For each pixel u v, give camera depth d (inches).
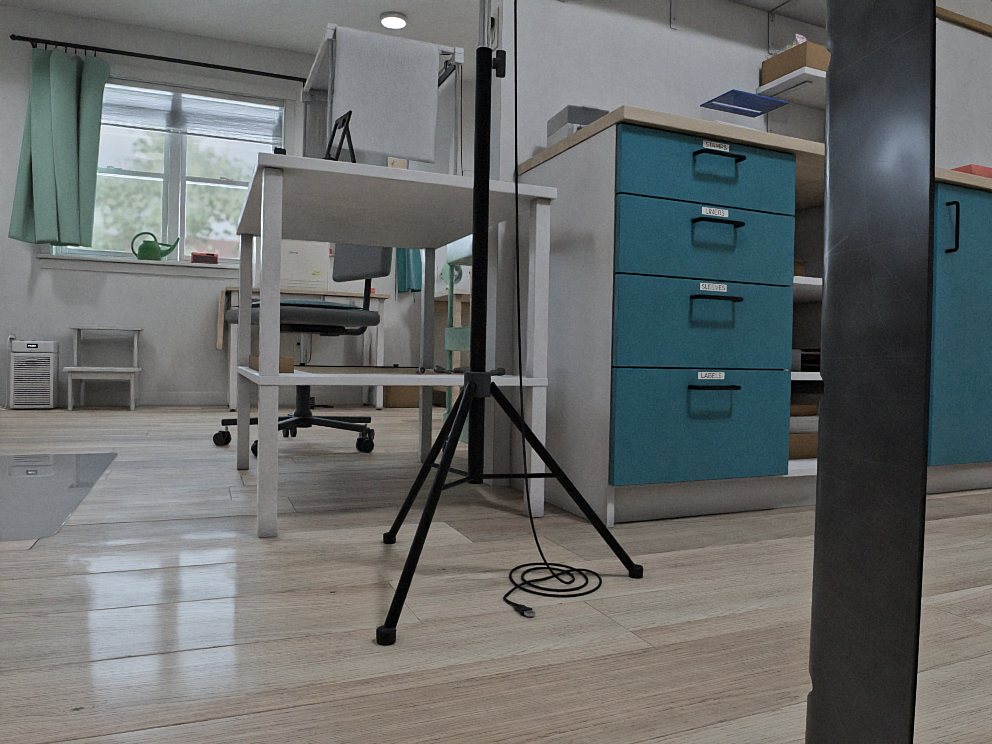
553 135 74.61
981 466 80.69
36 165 160.60
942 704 28.89
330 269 193.15
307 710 27.83
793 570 47.97
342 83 68.31
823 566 10.39
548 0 78.55
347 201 65.14
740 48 89.23
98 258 169.83
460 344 92.59
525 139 77.86
